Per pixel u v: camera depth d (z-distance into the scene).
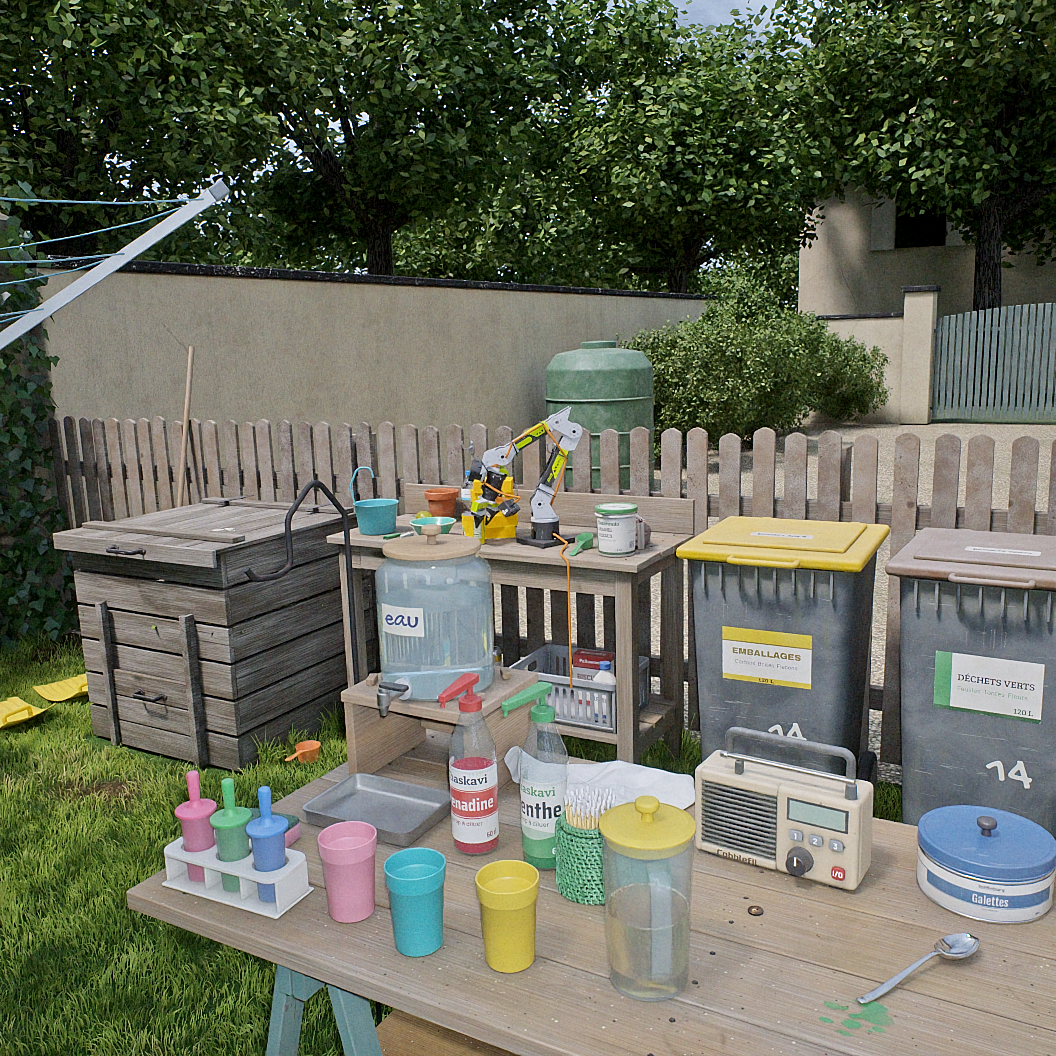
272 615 3.577
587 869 1.260
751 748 2.752
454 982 1.126
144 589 3.565
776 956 1.154
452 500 3.706
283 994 1.293
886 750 3.281
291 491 4.374
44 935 2.545
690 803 1.524
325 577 3.816
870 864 1.344
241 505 4.158
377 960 1.170
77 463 5.062
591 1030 1.041
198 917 1.271
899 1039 1.014
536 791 1.329
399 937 1.175
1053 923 1.200
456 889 1.316
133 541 3.484
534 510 3.249
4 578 4.853
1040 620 2.313
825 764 2.665
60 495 5.176
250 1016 2.240
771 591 2.624
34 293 4.886
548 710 1.330
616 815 1.101
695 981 1.112
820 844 1.277
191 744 3.562
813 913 1.236
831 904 1.258
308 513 3.943
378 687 1.626
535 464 3.740
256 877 1.261
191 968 2.420
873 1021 1.039
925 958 1.114
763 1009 1.065
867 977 1.114
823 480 3.222
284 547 3.608
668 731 3.472
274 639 3.595
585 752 3.528
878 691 3.280
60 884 2.771
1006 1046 1.000
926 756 2.523
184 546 3.370
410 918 1.160
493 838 1.402
